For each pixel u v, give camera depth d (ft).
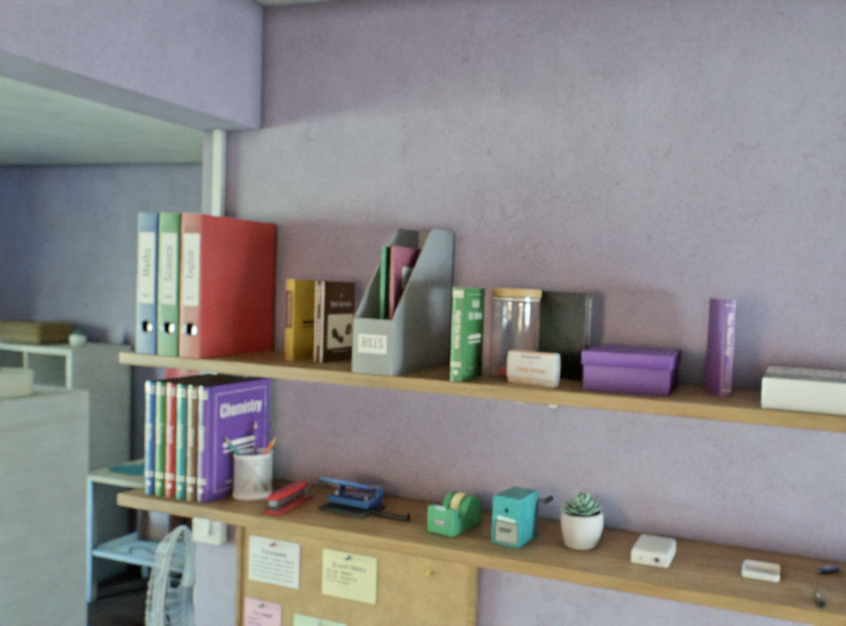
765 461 4.639
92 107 9.593
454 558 4.419
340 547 5.585
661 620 4.882
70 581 9.152
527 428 5.129
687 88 4.706
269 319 5.665
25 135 11.932
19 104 9.598
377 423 5.500
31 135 11.908
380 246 5.439
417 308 4.786
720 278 4.684
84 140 12.173
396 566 5.440
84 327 15.169
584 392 4.190
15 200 15.648
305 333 5.222
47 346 13.974
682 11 4.698
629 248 4.860
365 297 4.690
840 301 4.468
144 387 14.729
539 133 5.025
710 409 3.916
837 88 4.430
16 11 3.927
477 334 4.614
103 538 14.370
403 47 5.322
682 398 4.125
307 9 5.561
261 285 5.552
